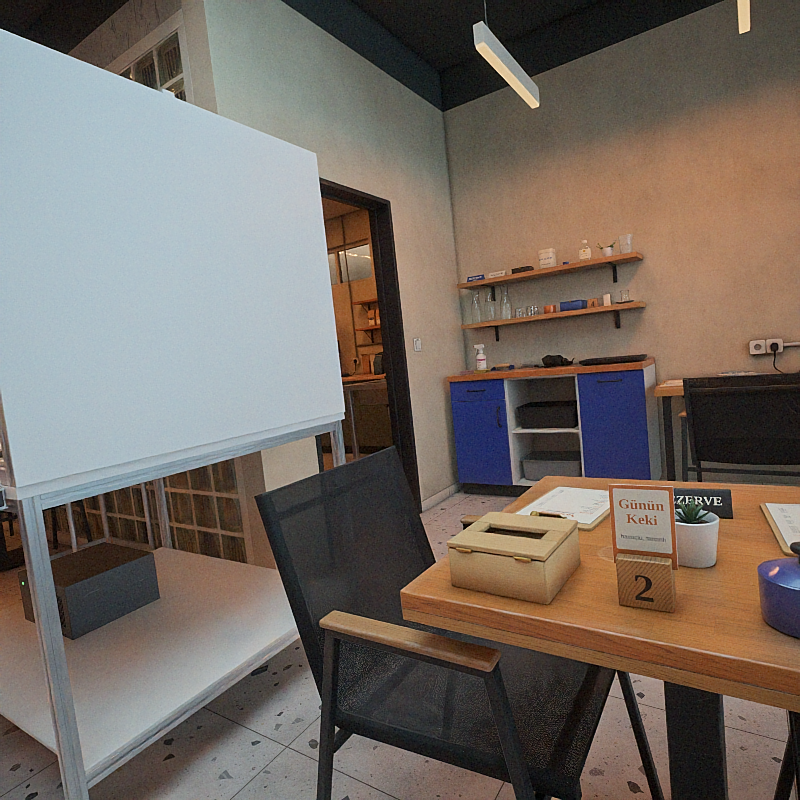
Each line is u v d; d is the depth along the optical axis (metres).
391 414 3.564
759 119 3.008
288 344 1.734
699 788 0.850
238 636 1.696
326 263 1.913
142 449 1.298
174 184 1.404
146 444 1.307
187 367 1.413
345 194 3.071
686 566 0.738
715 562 0.737
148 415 1.315
